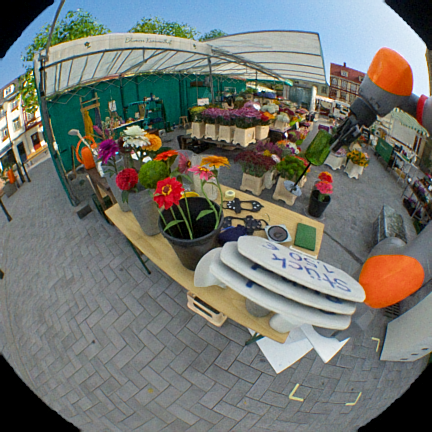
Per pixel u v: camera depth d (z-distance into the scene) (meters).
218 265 0.112
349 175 2.772
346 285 0.090
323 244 1.526
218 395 0.552
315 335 0.437
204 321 1.013
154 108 4.388
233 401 0.506
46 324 0.632
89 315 0.902
